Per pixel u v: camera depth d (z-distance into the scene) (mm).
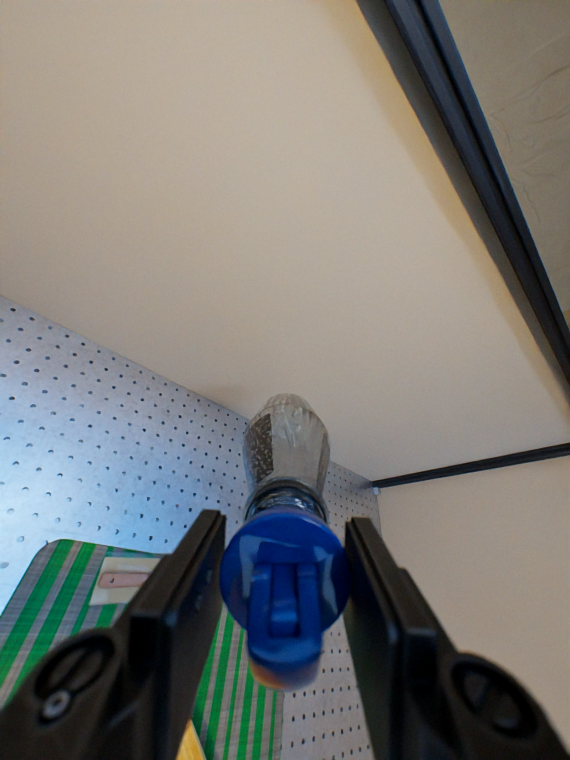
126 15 193
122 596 359
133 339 459
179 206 288
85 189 284
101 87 223
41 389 396
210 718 368
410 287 336
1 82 226
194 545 63
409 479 797
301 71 206
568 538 531
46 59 213
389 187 257
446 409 531
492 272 311
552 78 449
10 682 275
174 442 496
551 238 634
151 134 243
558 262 674
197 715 360
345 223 286
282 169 254
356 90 211
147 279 363
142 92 223
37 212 308
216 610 75
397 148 235
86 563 350
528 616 521
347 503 754
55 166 270
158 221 303
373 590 54
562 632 484
